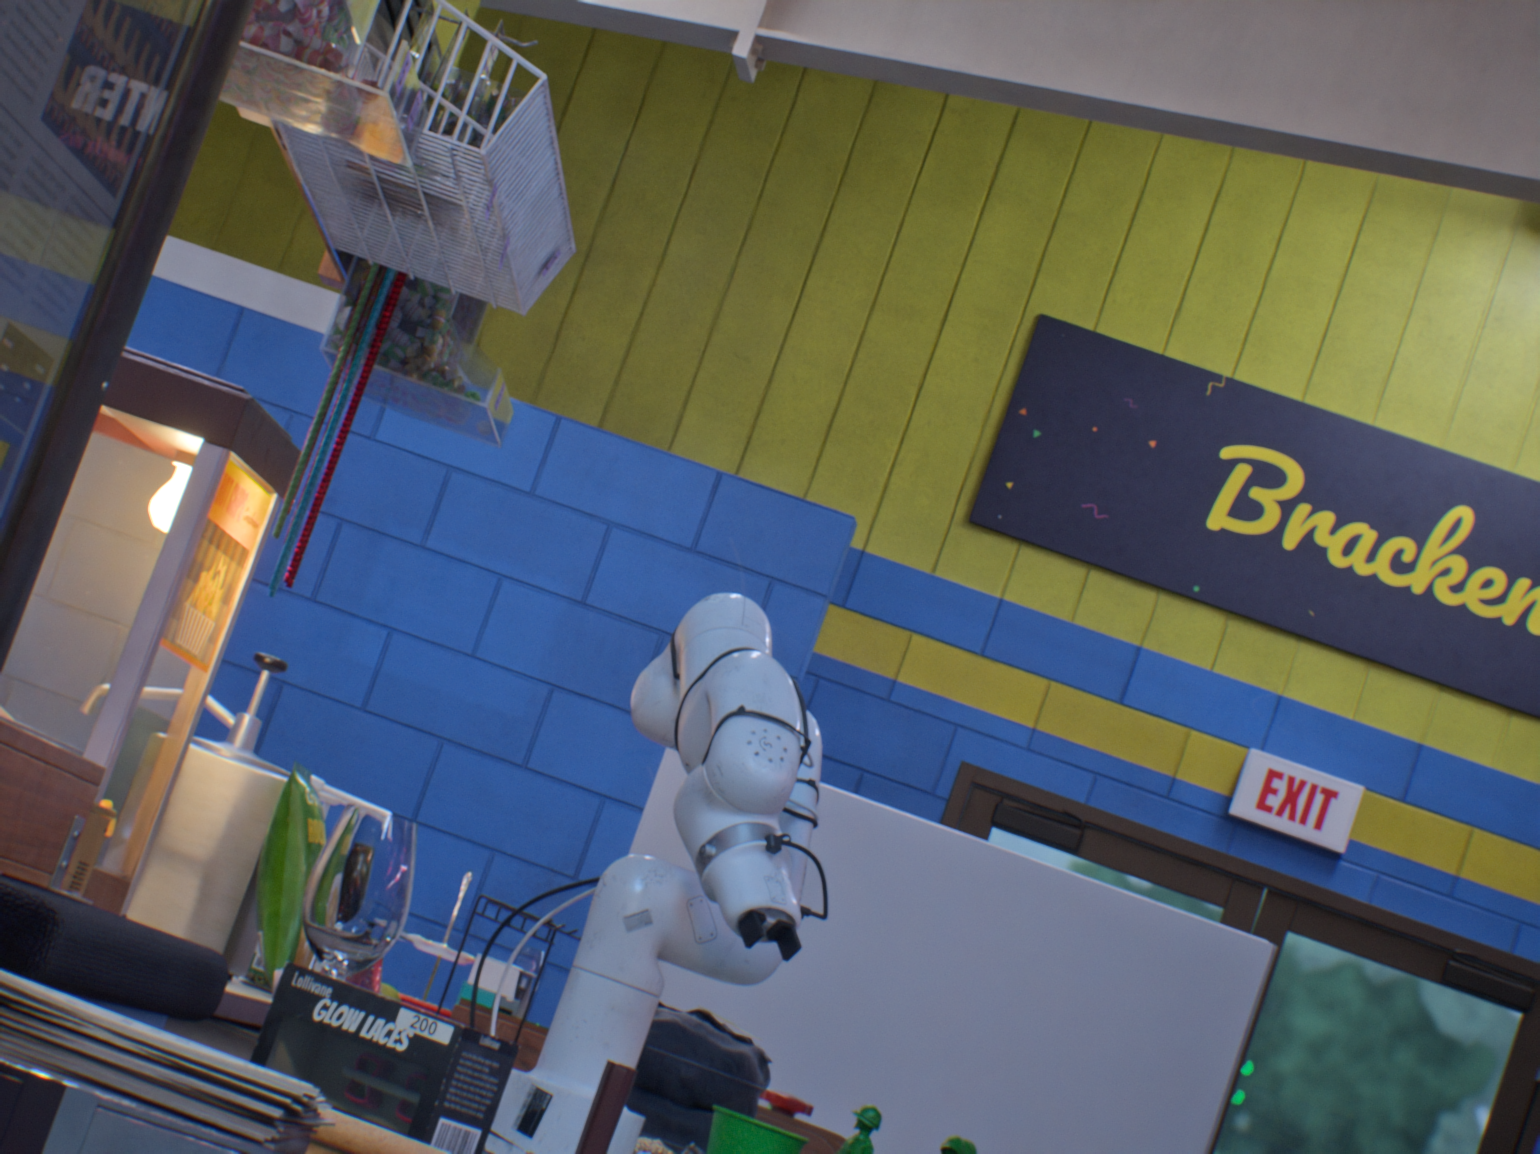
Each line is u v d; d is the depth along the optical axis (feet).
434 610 35.707
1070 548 41.987
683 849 22.577
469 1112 10.204
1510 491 41.797
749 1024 22.417
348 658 35.688
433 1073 10.127
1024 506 42.085
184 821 19.642
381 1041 10.222
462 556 35.766
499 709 35.535
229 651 35.763
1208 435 42.081
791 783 12.415
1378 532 41.816
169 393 17.782
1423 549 41.760
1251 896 41.495
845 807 22.572
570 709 35.496
